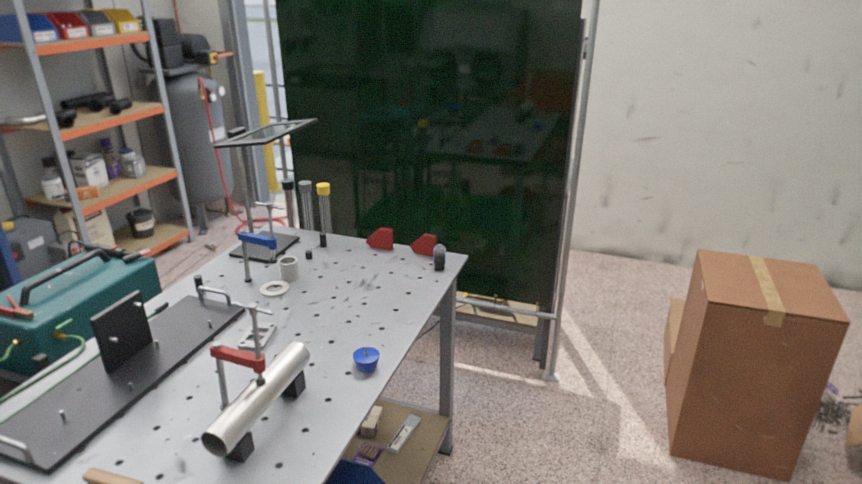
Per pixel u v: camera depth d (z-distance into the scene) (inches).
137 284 68.90
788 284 79.86
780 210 131.86
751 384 79.08
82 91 139.45
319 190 80.52
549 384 103.61
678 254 144.17
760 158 128.80
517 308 102.62
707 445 85.41
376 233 76.86
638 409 97.69
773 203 131.75
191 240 157.35
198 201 159.91
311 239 80.40
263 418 48.44
